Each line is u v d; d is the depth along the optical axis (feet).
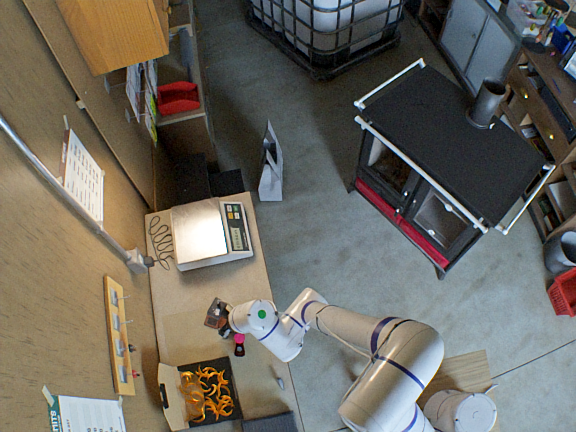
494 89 6.073
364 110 6.640
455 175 6.058
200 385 4.645
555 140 7.098
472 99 6.767
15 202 2.333
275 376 4.703
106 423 2.844
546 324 7.626
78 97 3.713
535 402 6.907
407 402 2.354
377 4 9.265
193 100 7.469
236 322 4.182
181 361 4.782
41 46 2.914
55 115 3.168
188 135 7.847
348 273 8.321
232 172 8.479
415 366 2.409
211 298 5.145
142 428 3.559
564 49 7.057
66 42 3.334
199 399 4.568
